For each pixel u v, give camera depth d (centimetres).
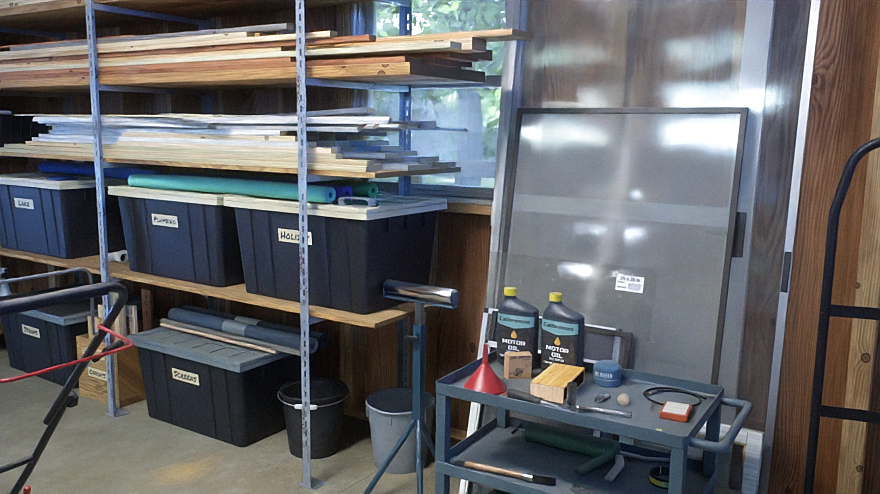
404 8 307.8
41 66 356.8
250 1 314.2
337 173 262.5
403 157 290.1
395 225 277.6
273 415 329.3
